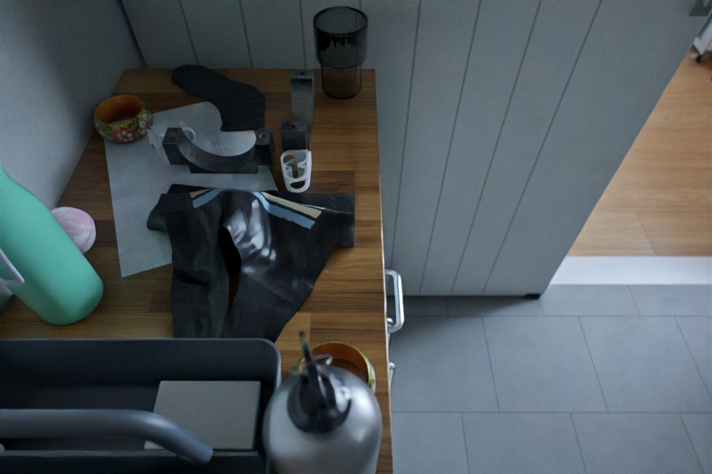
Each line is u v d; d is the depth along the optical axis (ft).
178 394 1.490
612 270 5.357
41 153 2.021
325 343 1.583
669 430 4.320
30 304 1.623
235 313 1.753
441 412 4.418
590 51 2.906
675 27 2.786
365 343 1.715
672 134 6.751
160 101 2.553
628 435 4.294
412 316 5.015
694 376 4.622
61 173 2.160
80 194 2.150
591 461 4.164
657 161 6.424
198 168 2.195
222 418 1.446
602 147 3.503
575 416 4.395
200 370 1.531
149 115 2.350
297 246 1.917
